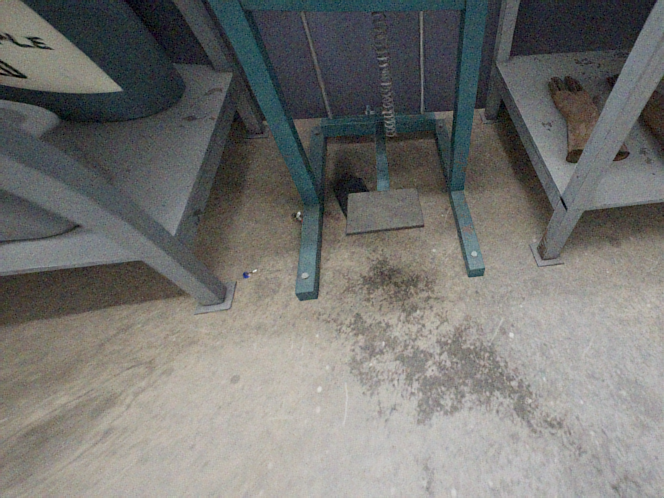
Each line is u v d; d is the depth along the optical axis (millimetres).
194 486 609
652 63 484
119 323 761
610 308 824
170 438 644
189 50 998
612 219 993
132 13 808
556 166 806
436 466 624
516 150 1161
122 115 812
